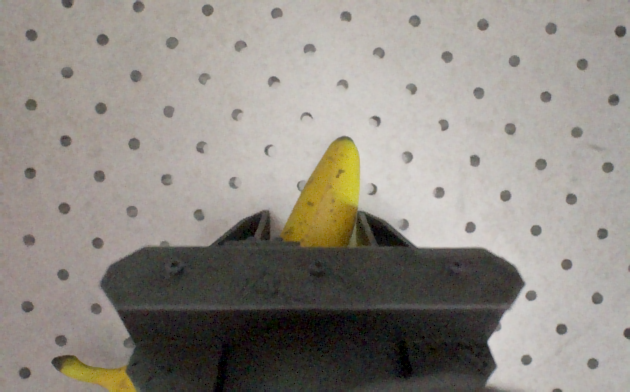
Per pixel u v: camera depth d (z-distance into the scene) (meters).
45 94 0.187
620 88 0.190
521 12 0.187
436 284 0.096
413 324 0.112
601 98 0.190
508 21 0.188
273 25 0.186
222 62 0.187
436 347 0.116
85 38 0.186
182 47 0.186
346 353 0.098
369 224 0.170
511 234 0.192
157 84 0.187
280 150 0.189
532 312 0.194
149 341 0.113
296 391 0.089
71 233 0.190
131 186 0.189
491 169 0.191
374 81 0.188
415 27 0.187
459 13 0.187
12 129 0.187
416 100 0.189
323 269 0.096
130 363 0.108
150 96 0.187
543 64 0.189
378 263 0.101
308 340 0.099
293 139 0.189
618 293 0.194
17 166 0.188
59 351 0.192
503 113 0.190
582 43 0.188
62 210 0.192
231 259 0.101
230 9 0.186
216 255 0.102
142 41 0.186
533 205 0.192
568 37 0.188
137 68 0.187
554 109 0.190
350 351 0.098
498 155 0.190
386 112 0.189
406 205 0.191
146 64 0.187
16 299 0.191
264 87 0.188
